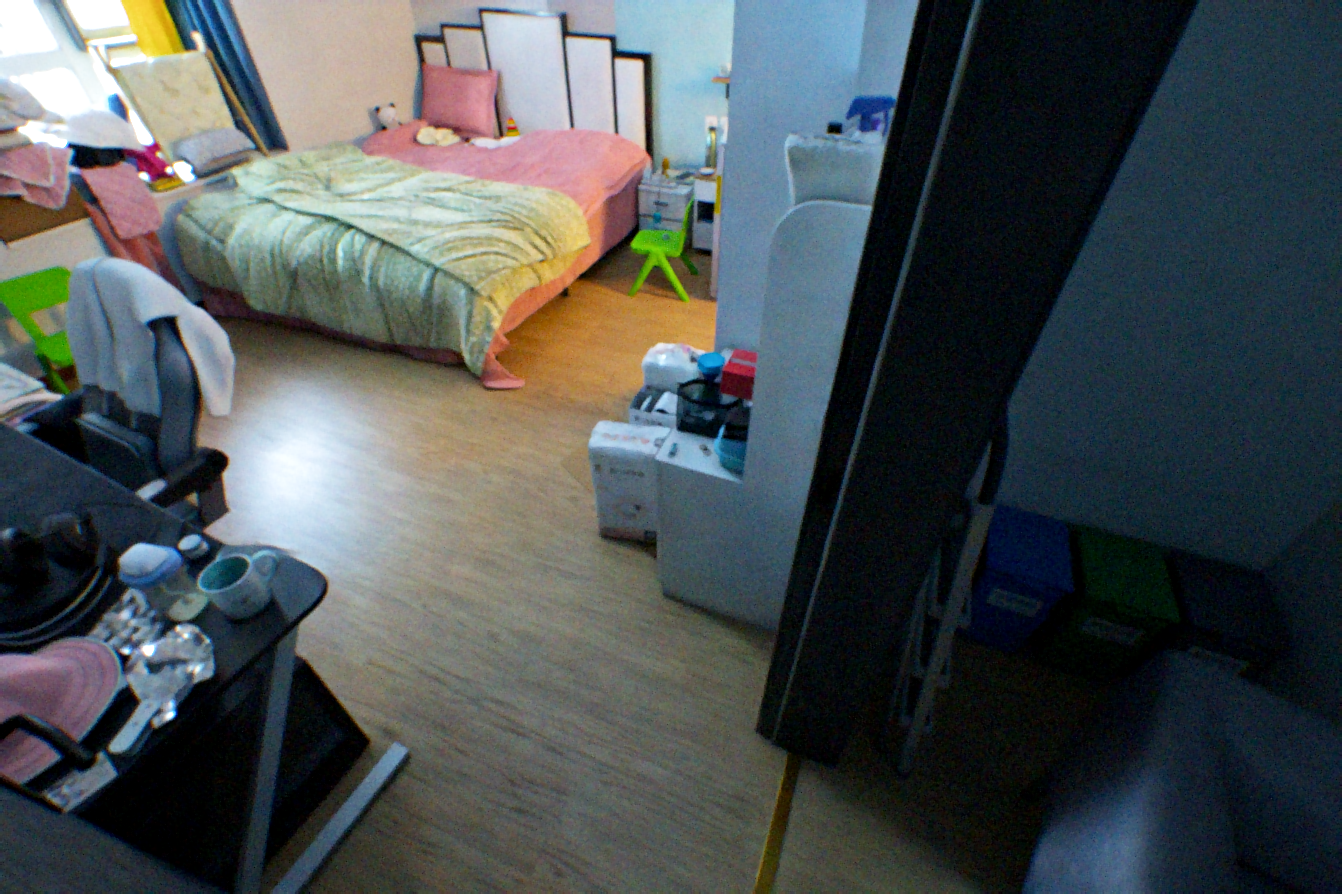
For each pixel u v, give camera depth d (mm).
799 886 1406
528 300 3046
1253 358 1376
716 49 3602
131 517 1253
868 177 1008
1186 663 1067
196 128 3243
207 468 1592
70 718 906
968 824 1507
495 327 2653
